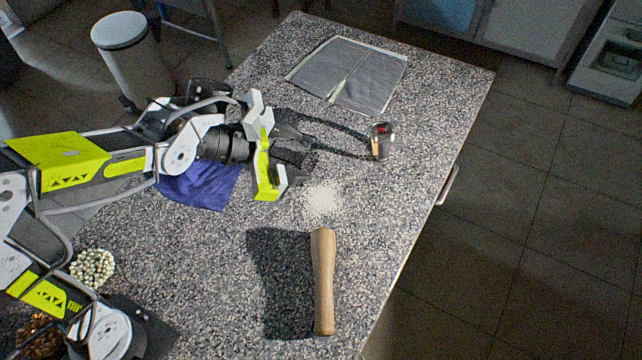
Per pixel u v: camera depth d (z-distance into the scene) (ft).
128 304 2.331
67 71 7.759
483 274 5.108
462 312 4.861
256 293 2.382
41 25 8.683
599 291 4.904
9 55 7.584
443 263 5.218
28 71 7.831
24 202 1.232
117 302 2.341
